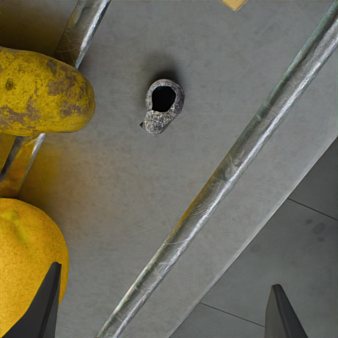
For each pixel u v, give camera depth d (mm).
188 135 411
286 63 375
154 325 523
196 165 424
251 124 400
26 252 409
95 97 401
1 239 408
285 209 1606
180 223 453
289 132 402
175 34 371
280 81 381
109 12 367
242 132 406
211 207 440
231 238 459
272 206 438
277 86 383
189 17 364
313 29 360
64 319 530
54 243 423
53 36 379
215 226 453
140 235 465
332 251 1674
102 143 421
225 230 455
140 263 482
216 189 430
